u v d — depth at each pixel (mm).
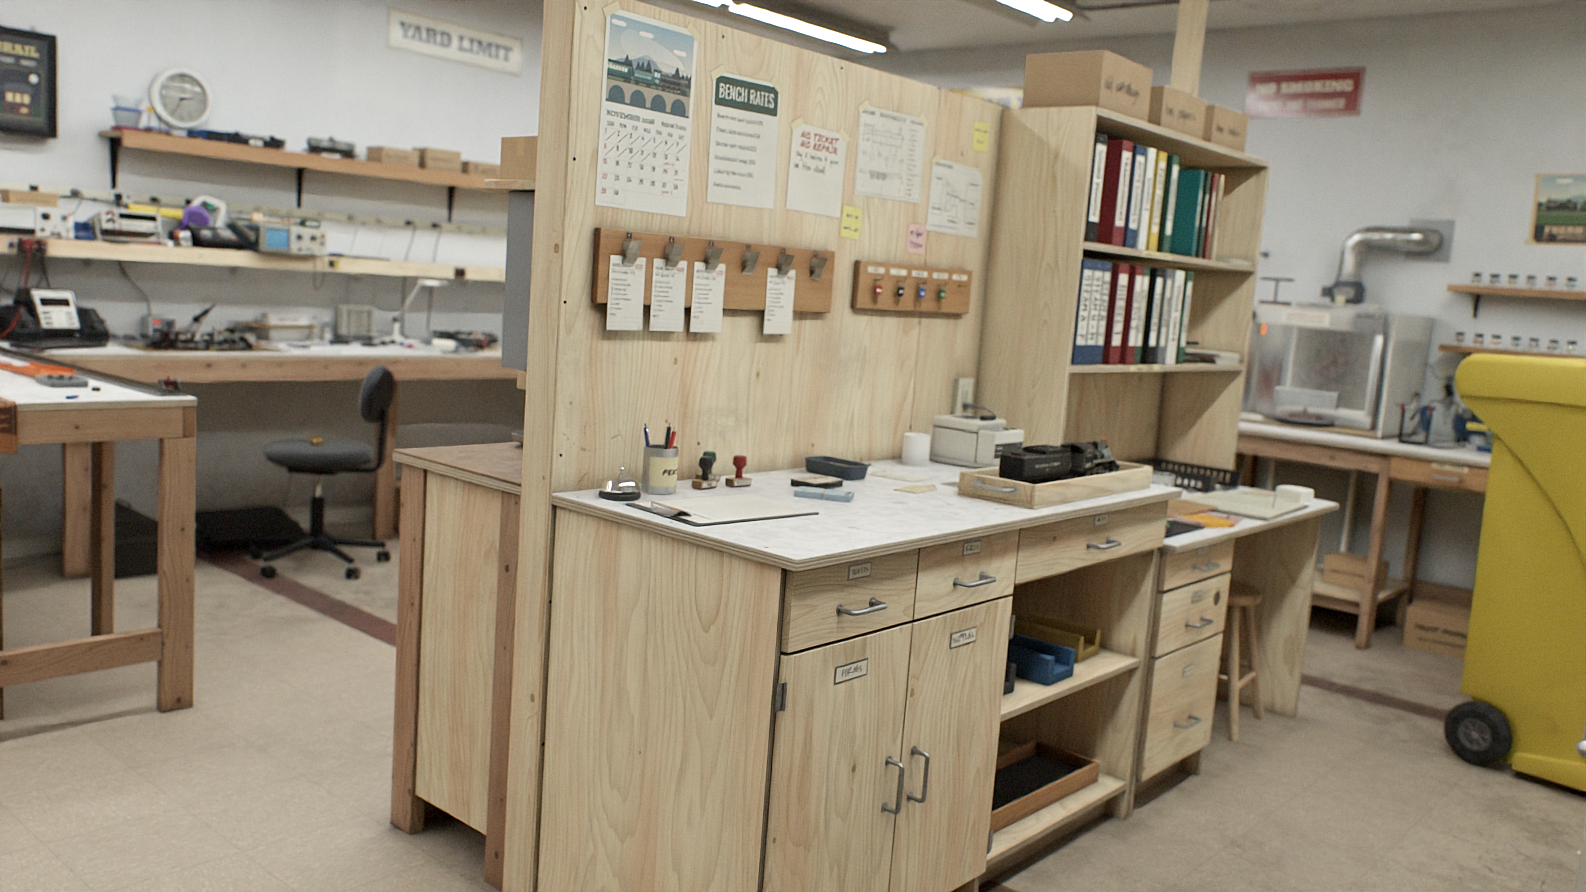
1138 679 3323
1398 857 3271
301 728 3580
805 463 3048
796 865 2264
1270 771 3816
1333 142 5905
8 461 5107
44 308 4824
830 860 2342
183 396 3577
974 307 3587
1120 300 3655
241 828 2949
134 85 5261
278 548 5612
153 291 5436
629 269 2570
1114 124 3554
